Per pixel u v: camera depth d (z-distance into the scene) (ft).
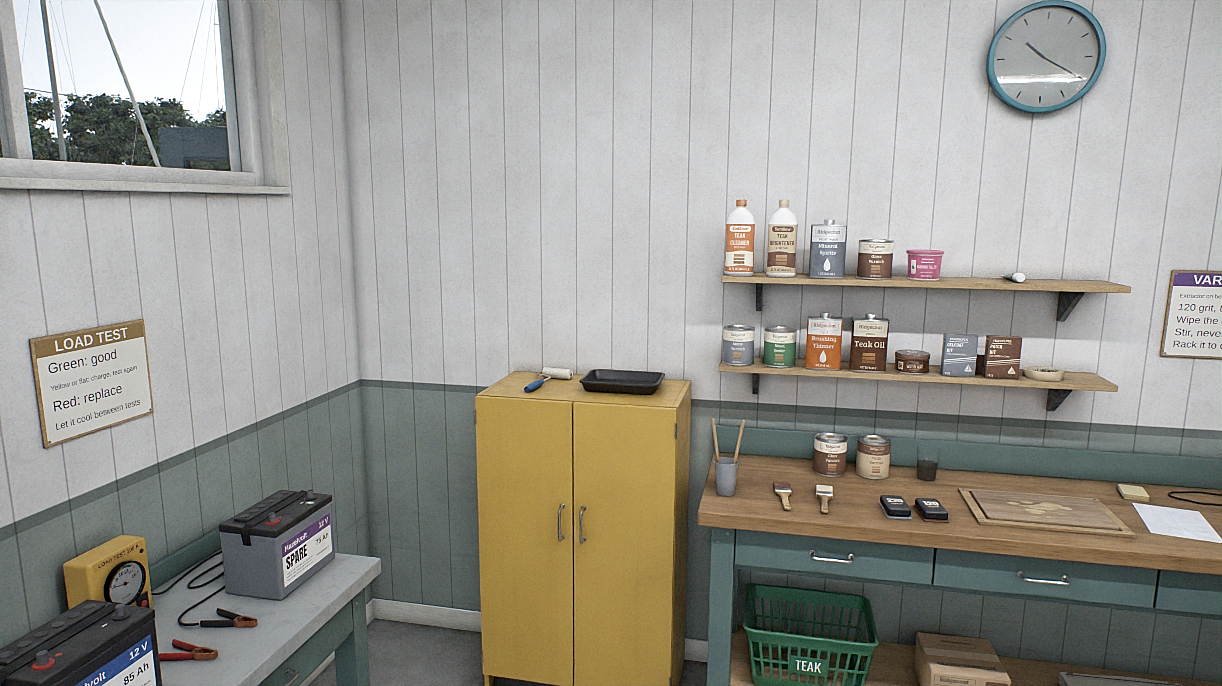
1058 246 8.000
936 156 8.103
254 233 7.936
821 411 8.846
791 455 8.931
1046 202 7.952
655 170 8.773
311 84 8.772
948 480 8.234
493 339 9.583
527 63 8.877
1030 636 8.778
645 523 8.143
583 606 8.481
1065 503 7.477
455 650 9.934
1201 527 7.054
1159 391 8.034
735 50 8.355
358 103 9.420
